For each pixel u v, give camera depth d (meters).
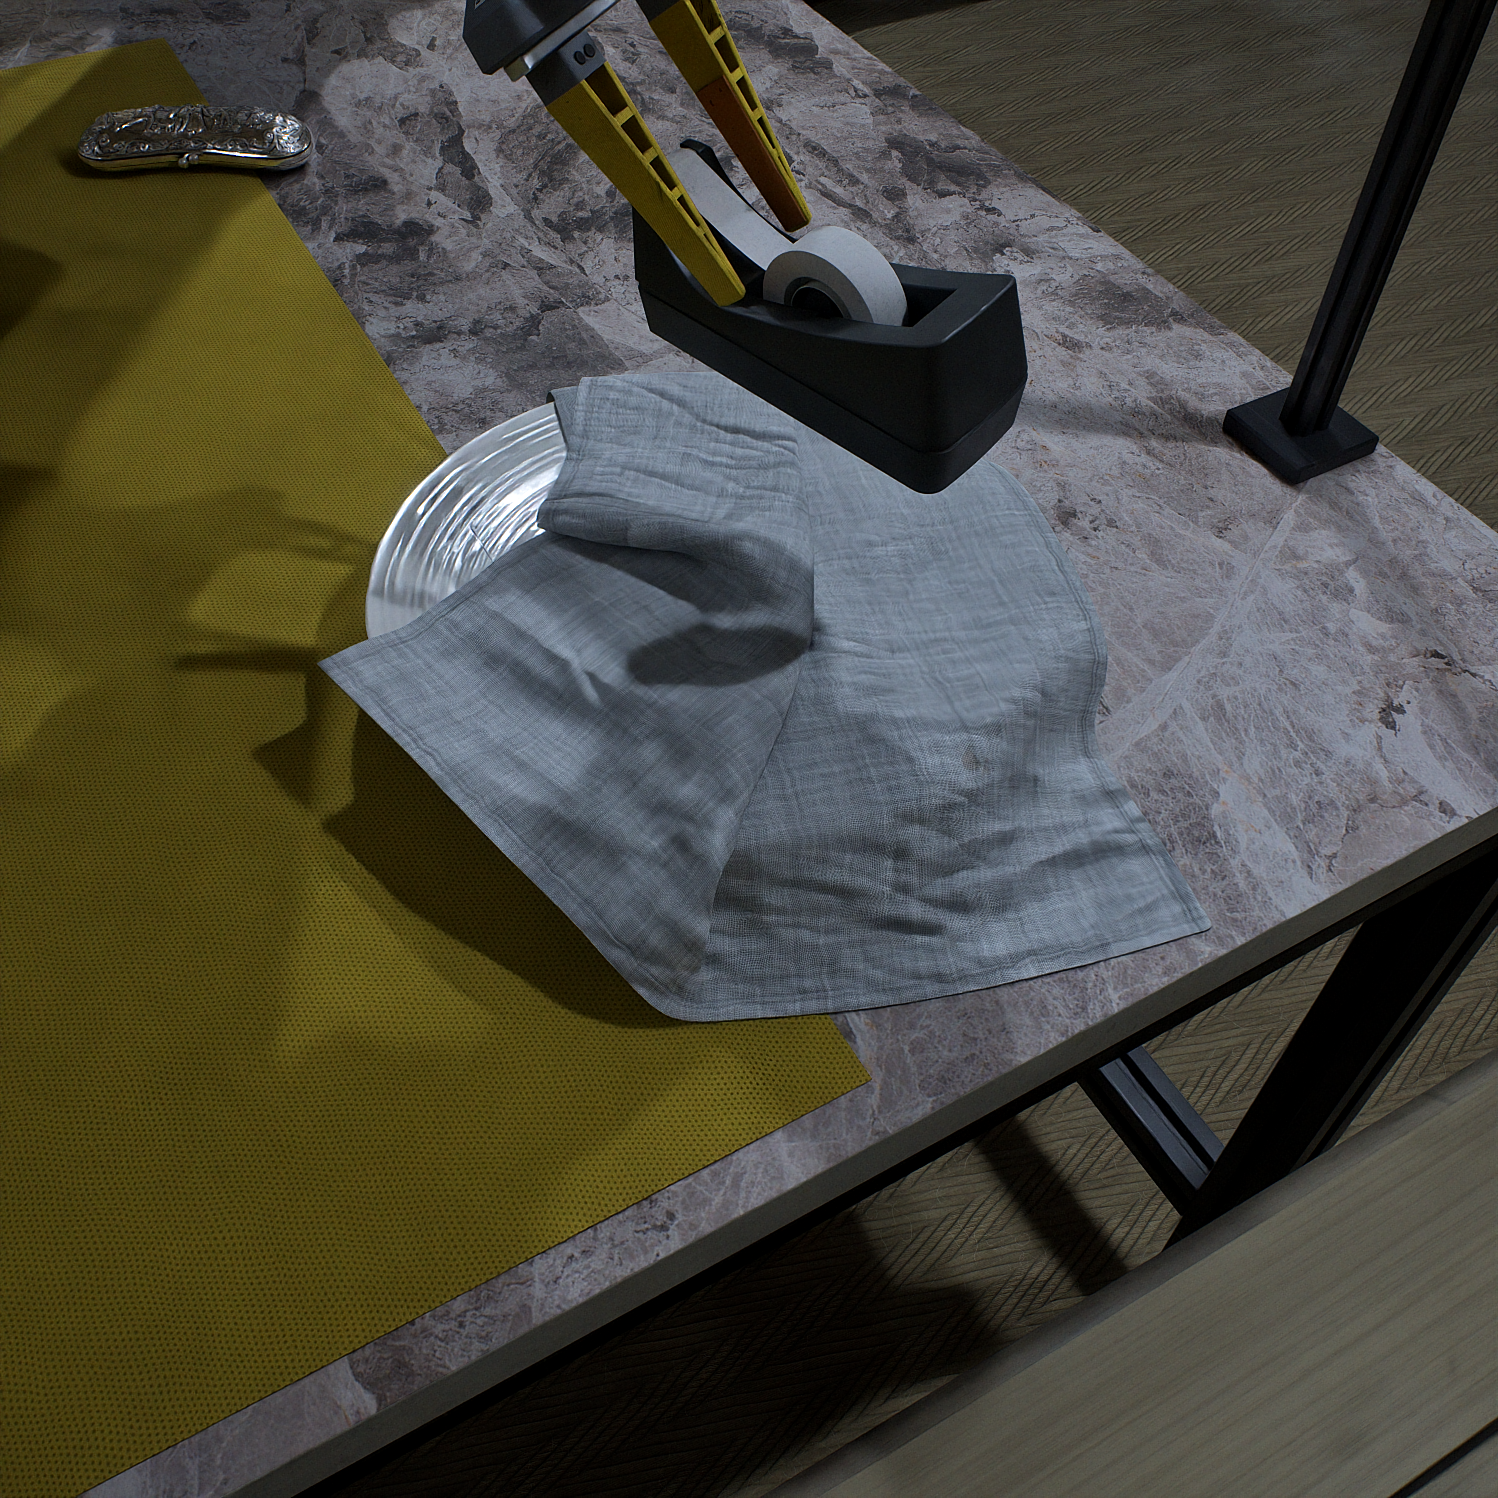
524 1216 0.526
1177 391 0.854
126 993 0.579
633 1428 1.286
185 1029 0.570
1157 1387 0.548
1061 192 2.653
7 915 0.601
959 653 0.649
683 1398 1.304
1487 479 2.161
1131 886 0.626
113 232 0.928
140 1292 0.505
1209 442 0.824
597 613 0.640
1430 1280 0.577
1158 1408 0.543
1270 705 0.697
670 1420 1.291
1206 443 0.823
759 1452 1.277
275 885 0.614
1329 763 0.674
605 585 0.654
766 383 0.568
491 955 0.595
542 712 0.613
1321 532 0.778
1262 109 2.876
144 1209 0.523
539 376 0.846
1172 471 0.807
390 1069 0.561
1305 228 2.597
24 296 0.881
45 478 0.775
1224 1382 0.550
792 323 0.541
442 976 0.588
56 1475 0.467
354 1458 0.501
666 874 0.562
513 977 0.589
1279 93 2.921
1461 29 0.642
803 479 0.705
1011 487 0.725
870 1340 1.340
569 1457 1.270
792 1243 1.396
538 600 0.647
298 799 0.643
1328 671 0.712
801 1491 0.523
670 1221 0.527
